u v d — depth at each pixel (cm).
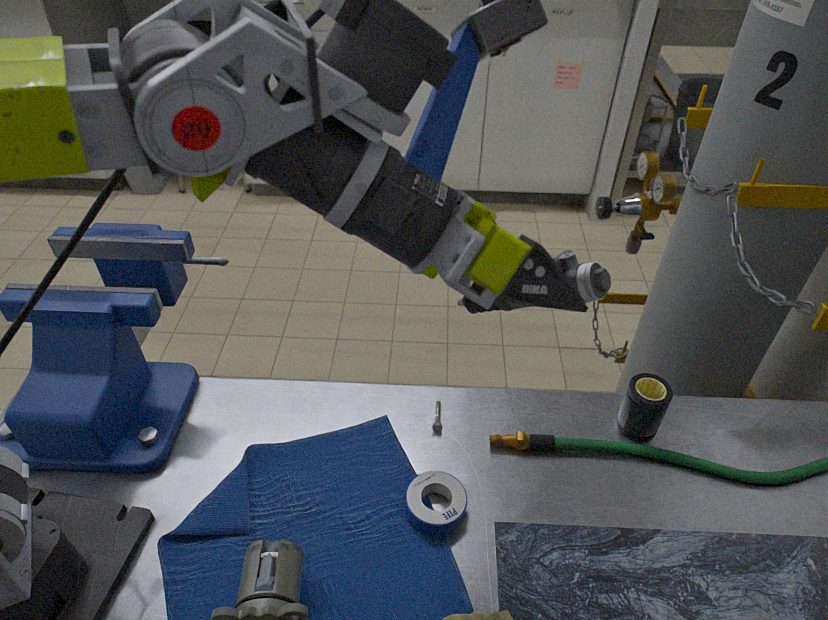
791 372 104.7
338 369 187.0
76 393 54.0
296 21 27.9
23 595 40.7
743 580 49.1
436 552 50.7
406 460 57.4
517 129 228.5
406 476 56.1
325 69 27.4
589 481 56.1
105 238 62.7
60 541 44.7
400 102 31.8
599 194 240.6
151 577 49.1
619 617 46.9
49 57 26.2
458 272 29.1
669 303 95.5
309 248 233.7
